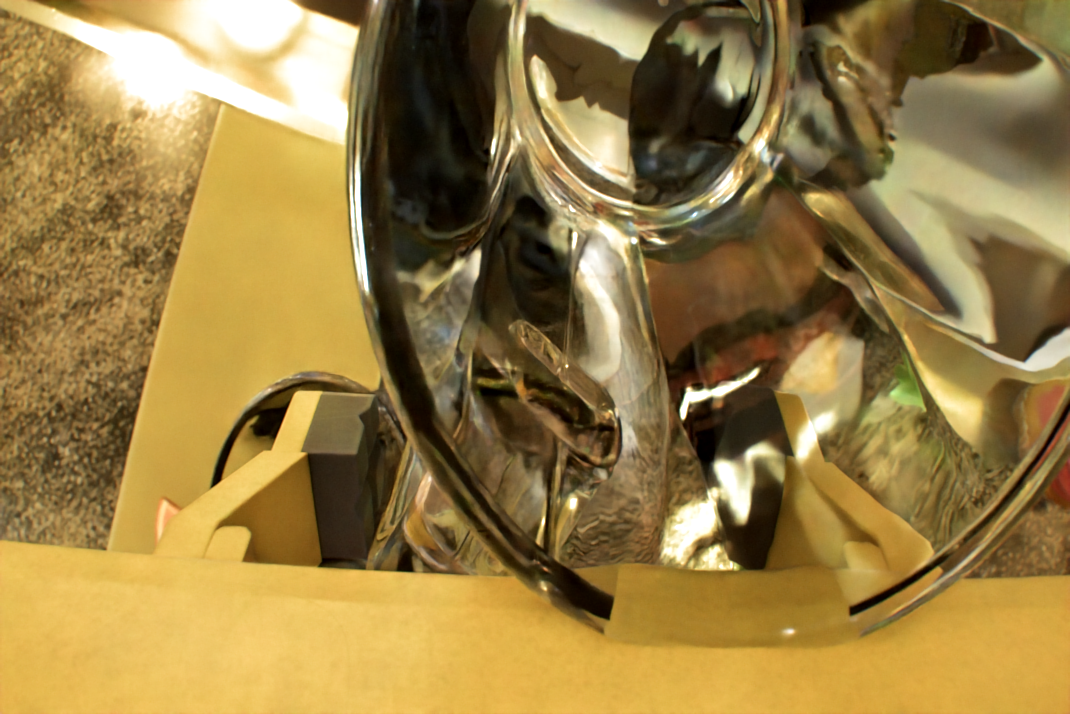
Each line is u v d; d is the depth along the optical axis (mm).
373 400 144
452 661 89
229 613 93
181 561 101
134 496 456
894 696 84
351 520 137
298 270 459
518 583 99
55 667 86
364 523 138
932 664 87
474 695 86
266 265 462
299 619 93
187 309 464
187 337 462
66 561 99
